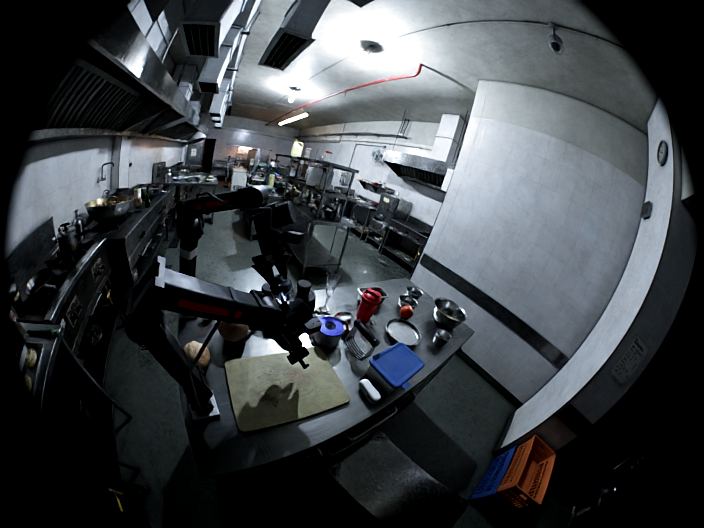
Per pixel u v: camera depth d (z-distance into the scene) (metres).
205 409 0.335
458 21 0.686
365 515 0.471
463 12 0.541
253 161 5.798
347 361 0.706
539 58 0.558
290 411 0.455
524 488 0.391
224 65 1.151
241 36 1.032
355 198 5.716
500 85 1.316
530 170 1.371
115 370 0.632
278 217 0.486
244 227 3.773
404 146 4.522
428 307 1.234
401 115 4.075
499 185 1.684
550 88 0.819
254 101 4.844
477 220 1.945
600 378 0.432
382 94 3.153
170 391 0.843
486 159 1.746
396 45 1.436
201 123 3.289
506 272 1.713
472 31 0.739
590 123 0.623
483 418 1.324
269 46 0.595
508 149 1.512
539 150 1.232
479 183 1.867
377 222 4.597
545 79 0.756
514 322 1.616
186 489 0.323
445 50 1.226
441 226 2.320
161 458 0.398
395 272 3.914
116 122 0.658
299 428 0.425
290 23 0.444
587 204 0.925
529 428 0.801
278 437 0.380
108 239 0.789
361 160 5.840
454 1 0.450
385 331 0.922
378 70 2.216
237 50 1.340
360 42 1.525
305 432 0.419
